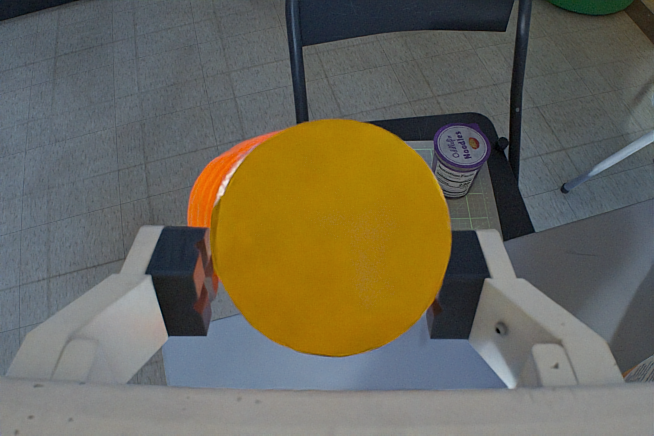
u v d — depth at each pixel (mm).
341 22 848
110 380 84
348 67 1721
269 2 1907
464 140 838
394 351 485
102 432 60
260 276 87
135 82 1701
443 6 849
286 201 86
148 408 64
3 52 1807
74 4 1941
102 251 1375
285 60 1741
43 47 1812
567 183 1434
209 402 65
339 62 1734
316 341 88
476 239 107
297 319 88
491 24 880
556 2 1879
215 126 1594
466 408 65
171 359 481
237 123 1599
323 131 86
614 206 1440
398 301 89
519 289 95
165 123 1604
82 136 1584
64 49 1801
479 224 882
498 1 838
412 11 856
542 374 78
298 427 62
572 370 79
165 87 1685
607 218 557
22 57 1788
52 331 82
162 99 1657
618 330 491
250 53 1762
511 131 936
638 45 1798
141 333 98
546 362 80
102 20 1880
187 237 105
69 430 60
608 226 552
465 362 478
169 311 102
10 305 1292
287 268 87
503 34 1812
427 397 67
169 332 106
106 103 1654
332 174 86
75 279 1332
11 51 1808
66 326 83
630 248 537
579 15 1878
